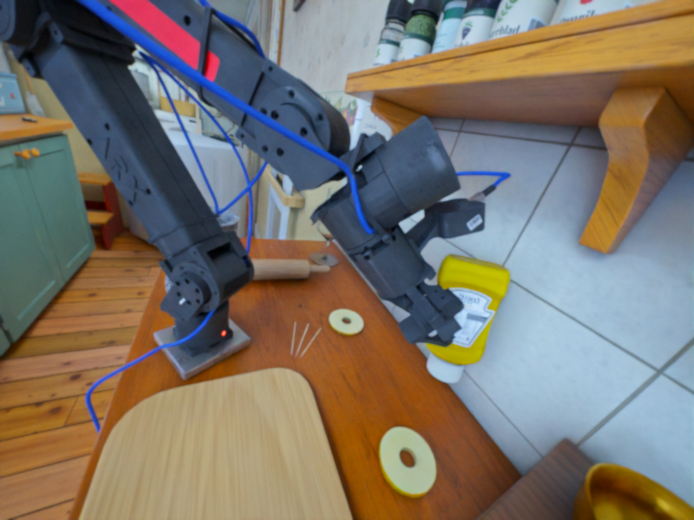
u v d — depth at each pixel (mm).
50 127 1171
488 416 324
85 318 1286
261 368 328
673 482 189
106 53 219
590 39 133
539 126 270
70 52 199
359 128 626
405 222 470
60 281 1284
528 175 280
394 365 387
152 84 4016
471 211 220
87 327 1244
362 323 449
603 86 144
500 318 310
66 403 944
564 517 170
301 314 440
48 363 1052
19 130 989
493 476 277
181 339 301
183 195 254
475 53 195
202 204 272
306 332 405
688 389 183
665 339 193
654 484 166
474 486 264
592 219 210
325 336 407
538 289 272
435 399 349
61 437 854
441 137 391
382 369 374
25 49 199
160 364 300
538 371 272
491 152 319
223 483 208
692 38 103
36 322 1201
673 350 189
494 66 180
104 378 261
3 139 916
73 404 946
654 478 197
